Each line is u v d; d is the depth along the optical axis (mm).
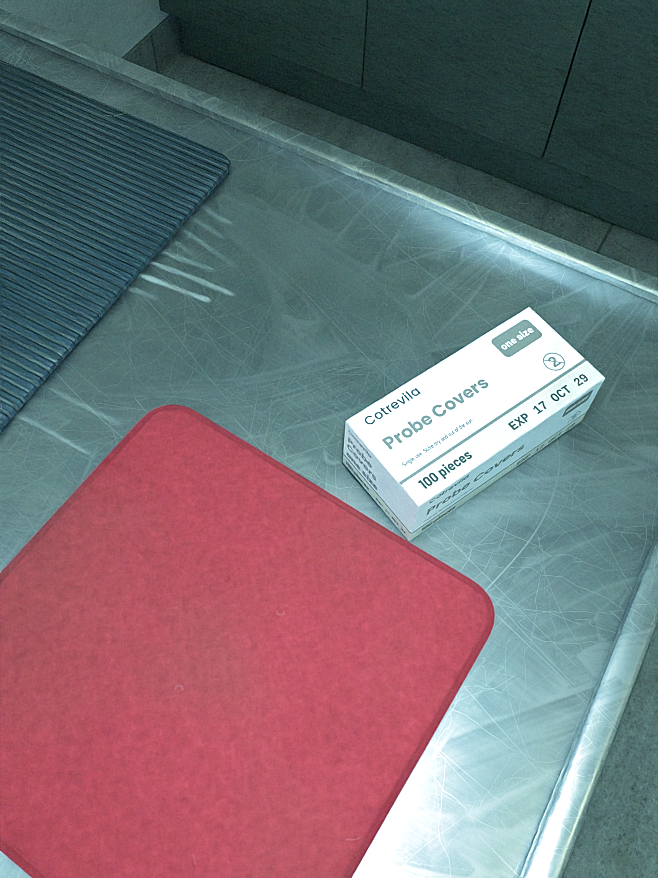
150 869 366
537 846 370
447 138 1789
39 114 601
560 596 434
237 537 445
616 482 468
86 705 400
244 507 454
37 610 423
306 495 458
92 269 530
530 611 430
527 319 467
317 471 468
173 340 511
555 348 457
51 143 586
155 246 541
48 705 400
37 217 551
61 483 461
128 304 524
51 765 386
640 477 470
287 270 541
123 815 376
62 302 516
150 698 402
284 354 508
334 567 438
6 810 376
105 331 513
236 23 1763
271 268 541
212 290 531
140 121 600
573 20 1395
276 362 504
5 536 444
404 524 438
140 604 425
